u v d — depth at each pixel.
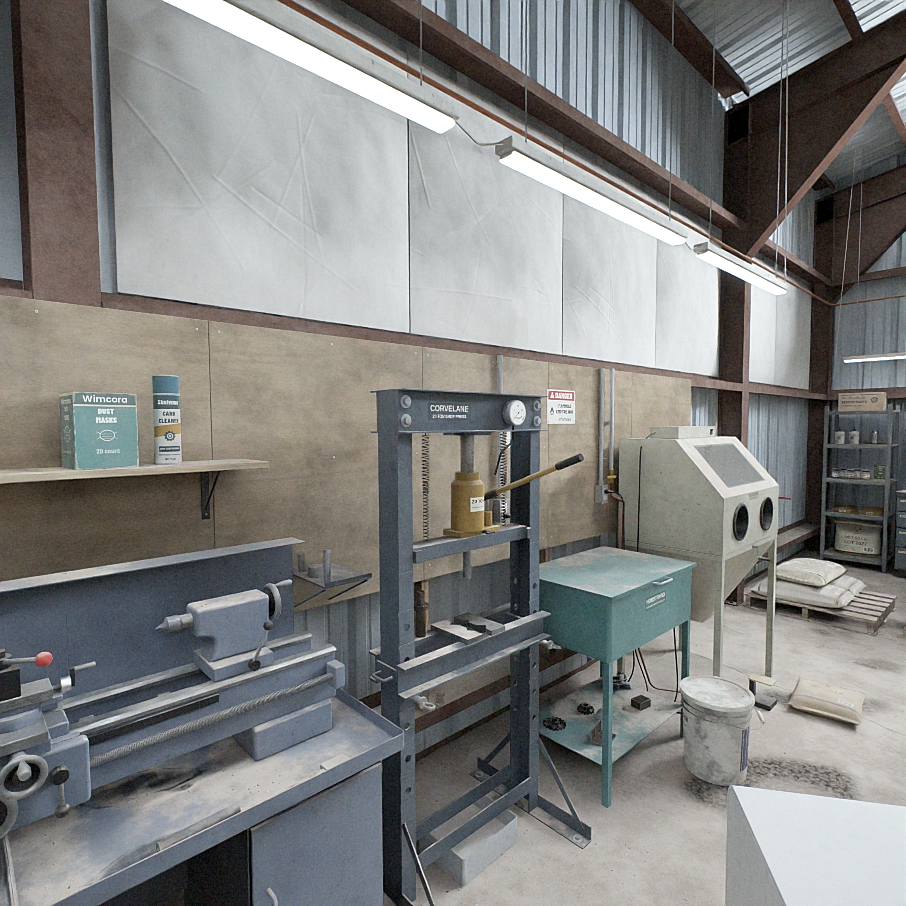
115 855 1.069
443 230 2.525
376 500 2.129
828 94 4.170
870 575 5.748
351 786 1.371
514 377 2.658
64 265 1.430
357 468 2.065
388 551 1.774
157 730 1.214
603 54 3.442
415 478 2.259
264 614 1.421
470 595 2.800
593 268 3.332
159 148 1.706
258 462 1.596
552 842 2.096
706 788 2.402
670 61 4.027
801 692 3.067
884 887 0.855
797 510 6.594
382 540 1.796
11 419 1.365
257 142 1.902
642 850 2.054
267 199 1.939
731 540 2.903
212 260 1.834
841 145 4.191
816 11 3.996
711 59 4.195
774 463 5.946
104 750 1.145
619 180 3.577
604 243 3.393
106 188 1.658
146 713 1.192
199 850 1.075
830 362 6.595
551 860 2.009
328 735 1.479
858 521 6.194
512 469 2.248
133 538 1.560
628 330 3.660
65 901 0.926
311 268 2.069
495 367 2.563
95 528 1.496
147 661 1.491
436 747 2.671
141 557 1.576
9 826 0.965
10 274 1.513
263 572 1.707
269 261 1.963
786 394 5.506
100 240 1.653
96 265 1.479
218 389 1.706
